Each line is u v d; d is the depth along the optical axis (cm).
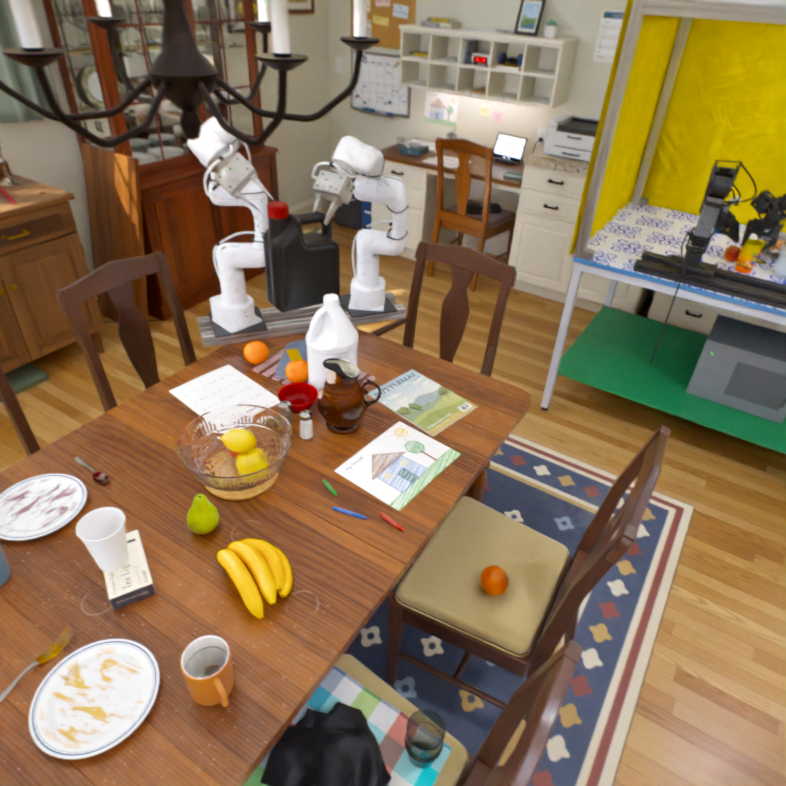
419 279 236.0
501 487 259.8
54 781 94.2
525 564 168.8
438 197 406.8
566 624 134.0
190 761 97.3
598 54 374.1
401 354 203.1
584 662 194.9
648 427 300.2
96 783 94.2
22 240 273.5
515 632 151.2
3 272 271.4
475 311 395.6
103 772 95.5
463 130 445.0
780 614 213.6
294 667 111.0
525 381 329.6
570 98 394.9
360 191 191.6
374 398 180.9
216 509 135.4
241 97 102.3
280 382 186.3
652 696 187.1
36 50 71.3
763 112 278.4
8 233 267.2
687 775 168.9
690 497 260.4
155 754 98.0
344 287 417.0
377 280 216.3
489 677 189.4
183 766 96.7
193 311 379.4
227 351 200.0
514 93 411.1
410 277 435.2
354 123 492.7
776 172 287.1
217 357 196.7
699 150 300.0
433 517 143.0
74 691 105.0
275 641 115.1
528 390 322.6
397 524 139.5
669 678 192.2
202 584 125.0
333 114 499.6
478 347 357.6
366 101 475.8
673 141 303.7
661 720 181.1
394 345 207.8
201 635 115.5
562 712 181.3
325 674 111.9
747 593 220.4
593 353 312.8
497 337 226.8
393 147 441.6
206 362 194.0
